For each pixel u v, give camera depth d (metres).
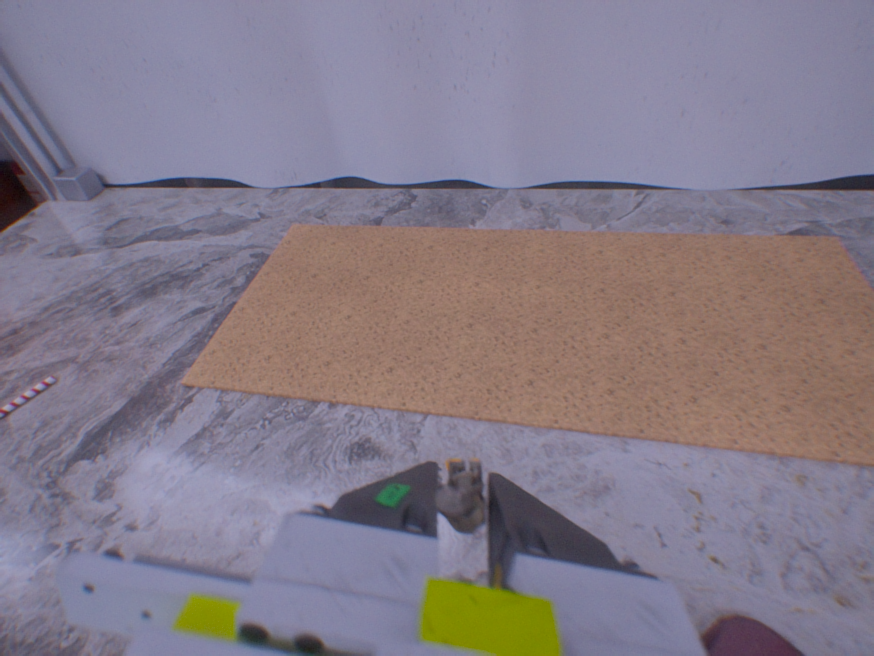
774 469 0.295
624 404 0.336
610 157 0.538
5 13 0.564
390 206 0.576
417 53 0.503
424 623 0.093
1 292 0.542
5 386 0.430
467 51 0.490
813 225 0.457
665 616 0.115
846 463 0.291
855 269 0.403
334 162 0.632
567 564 0.125
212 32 0.519
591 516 0.288
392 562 0.117
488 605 0.099
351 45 0.509
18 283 0.551
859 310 0.371
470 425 0.343
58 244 0.606
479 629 0.094
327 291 0.466
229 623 0.107
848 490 0.281
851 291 0.386
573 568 0.124
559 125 0.523
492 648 0.091
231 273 0.515
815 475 0.289
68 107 0.639
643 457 0.310
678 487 0.294
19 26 0.572
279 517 0.310
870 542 0.260
